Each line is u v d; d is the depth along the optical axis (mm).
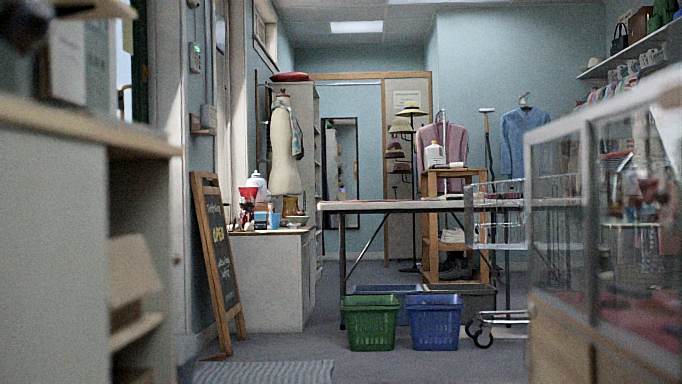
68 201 1151
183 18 3533
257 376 3206
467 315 4419
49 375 1071
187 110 3576
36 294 1034
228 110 5309
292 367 3365
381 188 9260
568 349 1874
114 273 1491
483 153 7462
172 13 3504
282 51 7940
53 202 1096
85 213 1220
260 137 6147
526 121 7240
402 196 8185
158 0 3507
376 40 8987
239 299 4075
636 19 6097
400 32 8551
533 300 2245
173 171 3499
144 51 3455
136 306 1725
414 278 7030
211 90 4215
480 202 4252
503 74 7461
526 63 7454
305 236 4622
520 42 7457
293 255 4283
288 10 7484
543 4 7430
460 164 5836
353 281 6875
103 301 1306
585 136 1694
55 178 1105
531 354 2304
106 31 2496
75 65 2072
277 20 7533
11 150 978
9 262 958
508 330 4218
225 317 3642
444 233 5833
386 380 3116
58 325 1105
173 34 3503
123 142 1400
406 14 7742
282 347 3857
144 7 3469
